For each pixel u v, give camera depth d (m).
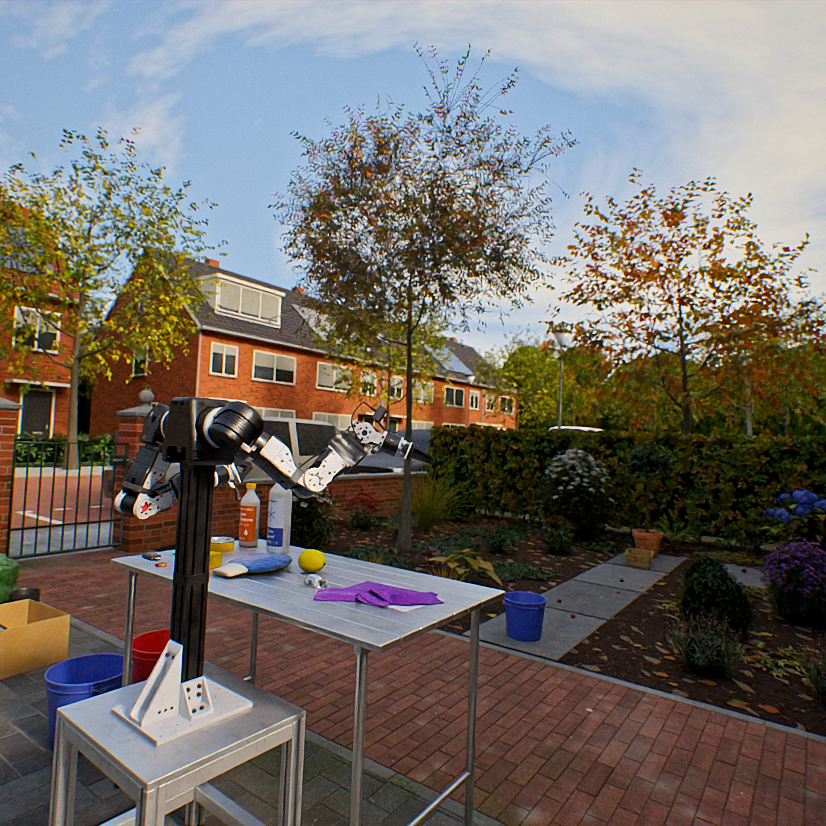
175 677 1.341
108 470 8.255
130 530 5.216
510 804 1.812
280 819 1.384
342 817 1.723
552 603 4.105
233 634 3.224
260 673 2.718
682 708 2.531
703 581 3.582
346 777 1.919
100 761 1.220
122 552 5.202
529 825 1.715
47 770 1.890
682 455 6.972
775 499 6.413
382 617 1.388
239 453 1.310
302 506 4.996
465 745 2.151
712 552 6.352
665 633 3.556
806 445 6.243
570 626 3.602
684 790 1.924
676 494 7.024
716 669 2.864
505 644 3.233
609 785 1.936
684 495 6.971
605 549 6.295
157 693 1.307
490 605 4.012
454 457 8.916
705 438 6.881
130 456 5.292
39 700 2.364
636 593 4.484
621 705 2.537
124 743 1.229
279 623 3.442
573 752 2.133
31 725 2.166
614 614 3.899
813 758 2.160
